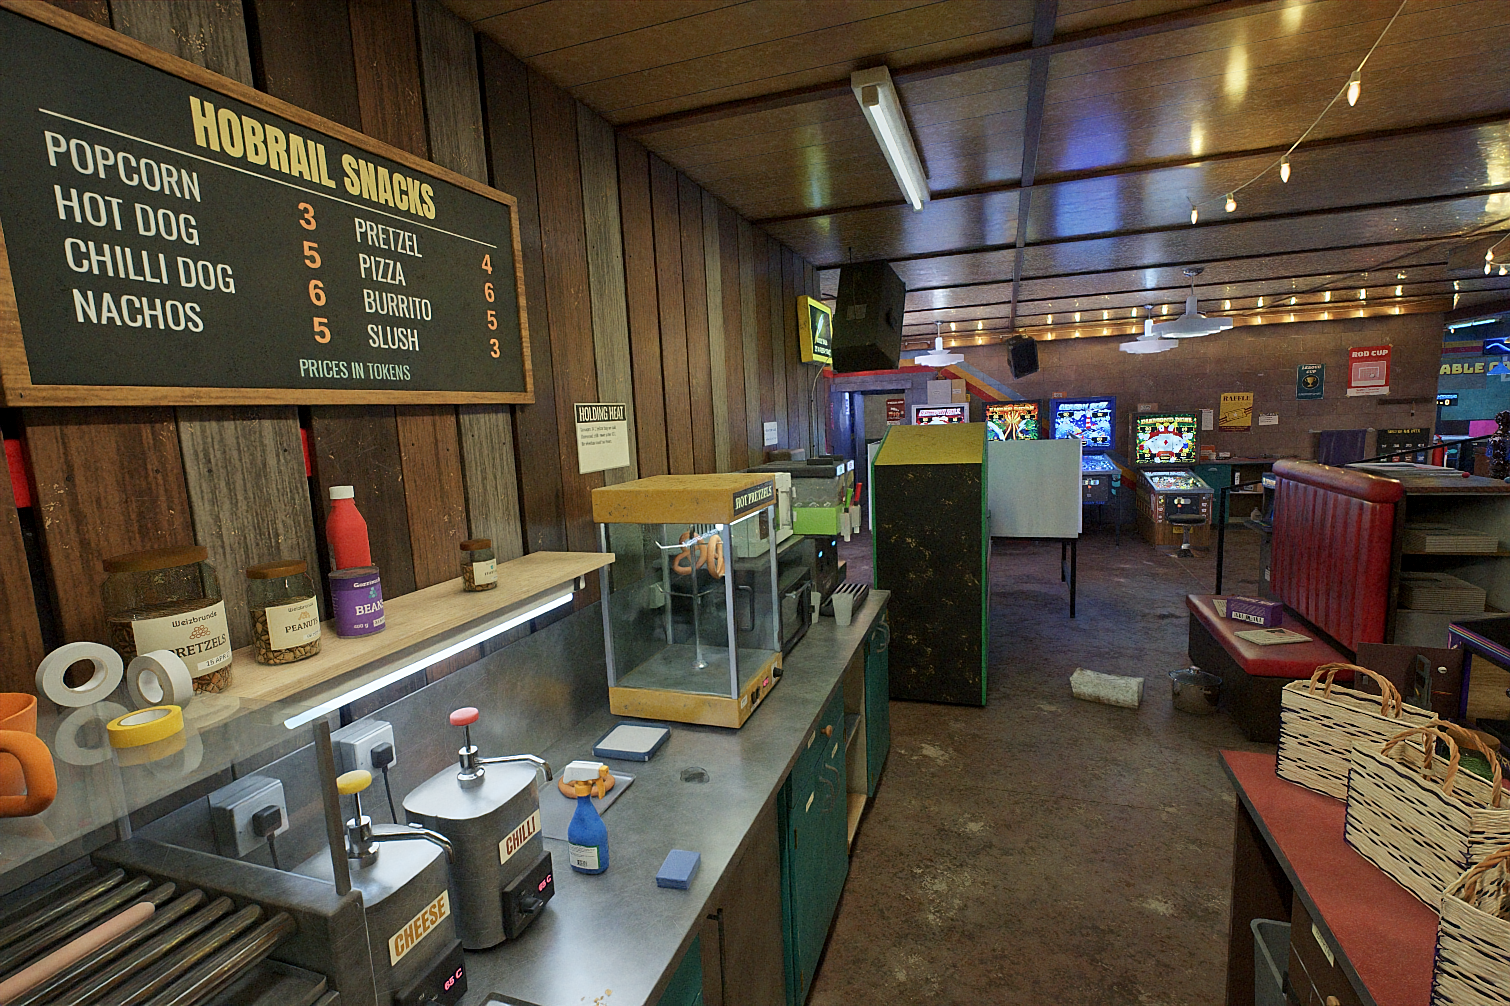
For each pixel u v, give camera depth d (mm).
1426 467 3951
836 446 11185
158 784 1064
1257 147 2801
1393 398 8706
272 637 1063
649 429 2533
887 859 2818
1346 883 1252
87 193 959
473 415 1692
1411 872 1214
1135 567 7373
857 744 3076
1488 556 3637
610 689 2118
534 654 1904
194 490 1110
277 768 1230
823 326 4663
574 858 1409
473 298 1659
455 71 1634
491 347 1717
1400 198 3684
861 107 2091
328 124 1293
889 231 3874
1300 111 2455
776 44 1841
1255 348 9096
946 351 8219
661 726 2012
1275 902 1735
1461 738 1442
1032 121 2386
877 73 1935
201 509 1120
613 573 2302
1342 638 3595
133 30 1031
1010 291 6221
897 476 4088
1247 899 1755
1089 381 9782
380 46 1439
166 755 1067
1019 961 2275
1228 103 2357
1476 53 2079
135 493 1035
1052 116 2397
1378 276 6356
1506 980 877
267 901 799
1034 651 5061
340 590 1184
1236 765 1662
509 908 1202
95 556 989
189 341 1080
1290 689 1559
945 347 10237
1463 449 5490
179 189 1066
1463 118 2593
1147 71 2095
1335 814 1455
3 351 874
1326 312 8632
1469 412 12921
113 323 988
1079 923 2427
